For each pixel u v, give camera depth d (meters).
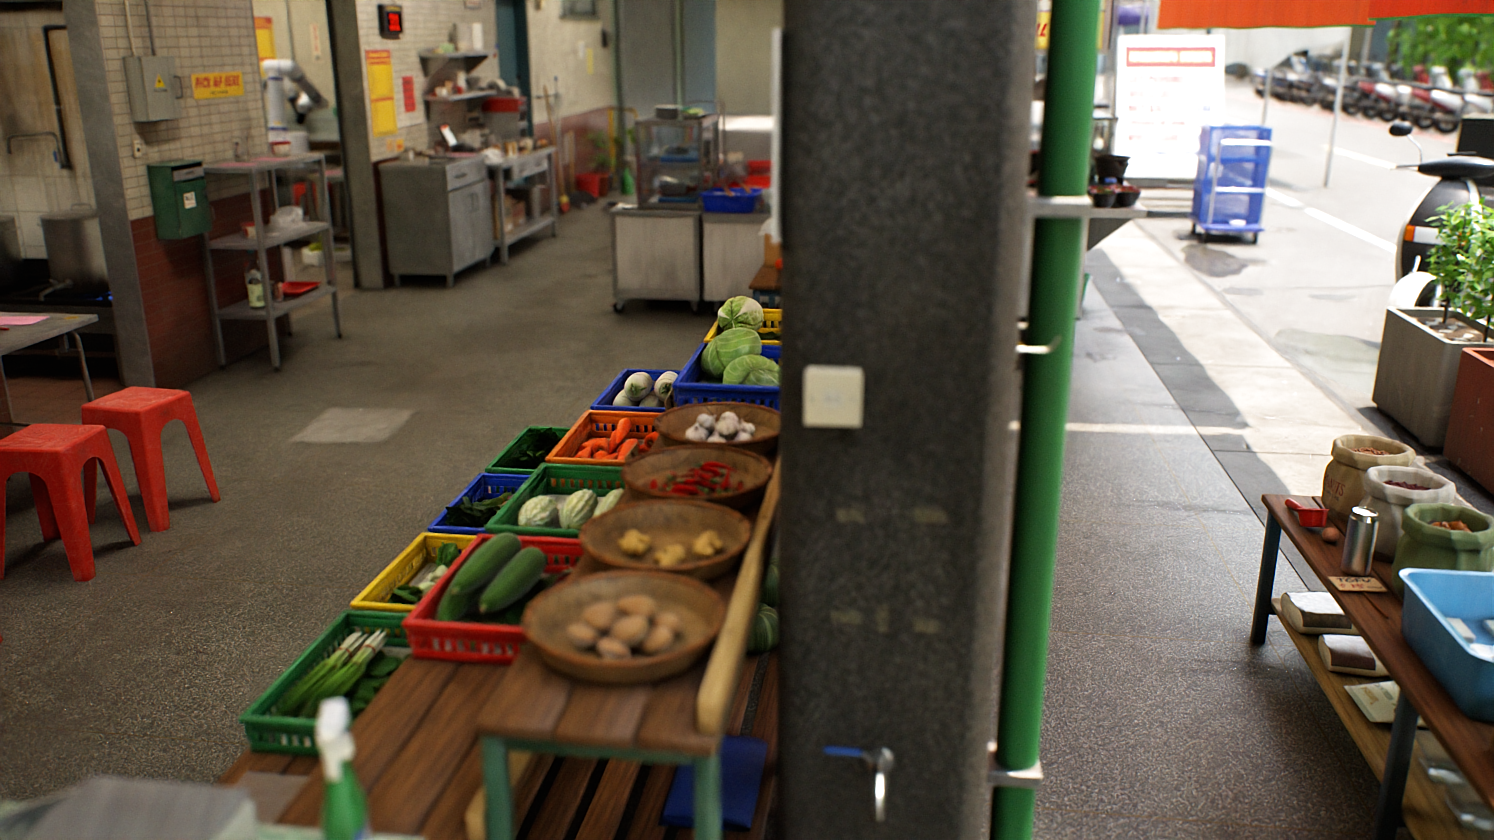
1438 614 2.510
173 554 4.300
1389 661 2.628
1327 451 5.324
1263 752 3.104
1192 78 11.855
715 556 2.083
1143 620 3.801
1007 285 1.749
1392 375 5.696
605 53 14.759
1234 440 5.470
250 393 6.221
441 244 8.661
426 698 2.032
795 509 1.894
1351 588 2.949
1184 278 9.055
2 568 4.099
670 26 18.467
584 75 13.862
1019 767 2.127
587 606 1.892
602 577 1.906
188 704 3.338
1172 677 3.465
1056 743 3.145
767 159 17.597
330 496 4.835
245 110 6.859
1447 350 5.156
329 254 7.182
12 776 3.017
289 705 2.277
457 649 2.139
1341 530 3.319
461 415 5.855
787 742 2.034
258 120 6.999
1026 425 1.950
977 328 1.757
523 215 10.475
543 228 11.443
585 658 1.649
